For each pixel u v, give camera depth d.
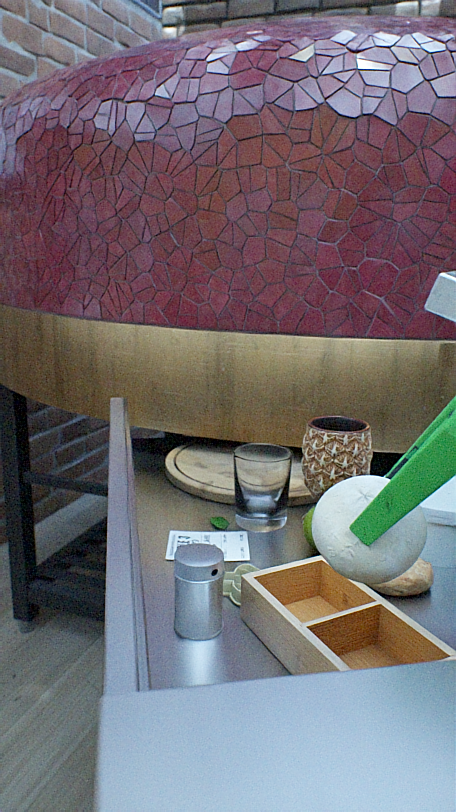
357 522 0.460
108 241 1.128
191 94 1.006
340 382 1.040
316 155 0.966
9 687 1.795
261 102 0.970
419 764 0.276
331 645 0.590
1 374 1.488
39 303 1.283
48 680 1.827
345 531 0.474
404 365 1.025
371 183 0.965
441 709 0.309
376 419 1.050
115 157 1.086
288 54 0.976
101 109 1.084
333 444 0.827
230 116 0.984
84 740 1.610
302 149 0.968
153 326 1.121
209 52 1.025
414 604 0.702
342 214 0.981
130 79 1.065
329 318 1.023
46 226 1.220
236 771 0.270
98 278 1.159
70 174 1.149
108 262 1.138
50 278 1.242
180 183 1.038
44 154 1.184
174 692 0.317
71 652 1.953
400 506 0.436
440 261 0.988
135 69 1.069
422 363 1.023
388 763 0.276
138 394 1.160
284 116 0.963
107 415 1.210
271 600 0.610
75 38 2.700
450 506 0.780
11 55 2.357
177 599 0.631
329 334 1.032
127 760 0.274
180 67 1.028
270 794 0.259
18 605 2.019
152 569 0.765
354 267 1.000
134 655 0.424
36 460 2.774
